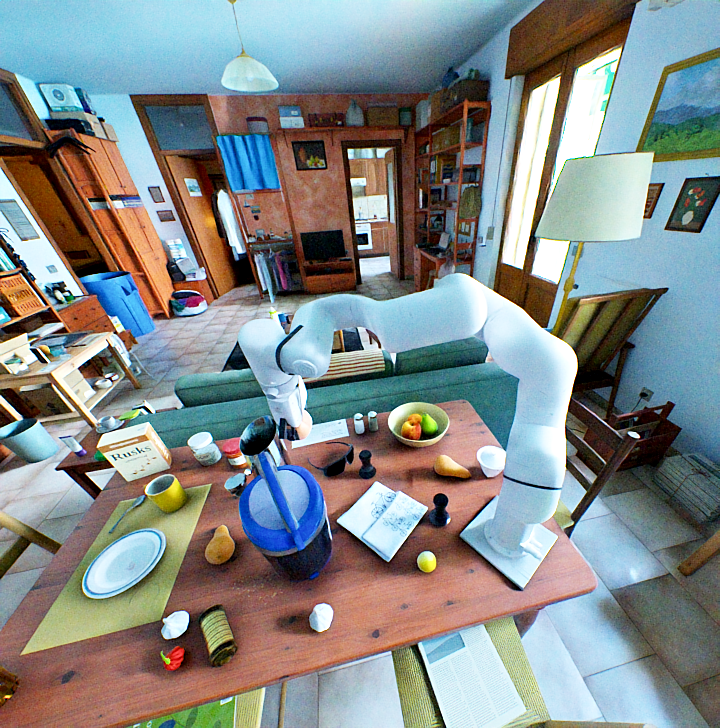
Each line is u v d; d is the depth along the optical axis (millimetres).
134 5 2189
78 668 614
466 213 3656
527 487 509
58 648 644
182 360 3494
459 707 739
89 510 933
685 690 1069
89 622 679
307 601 695
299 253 5352
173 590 729
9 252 2505
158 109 4648
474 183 3779
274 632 649
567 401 497
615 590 1339
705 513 1539
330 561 768
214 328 4313
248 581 738
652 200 1794
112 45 2717
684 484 1621
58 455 2249
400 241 5650
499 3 2423
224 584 735
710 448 1714
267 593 713
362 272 6835
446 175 4081
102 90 3757
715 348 1616
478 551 764
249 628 657
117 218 3920
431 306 424
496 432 1606
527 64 2520
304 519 609
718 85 1428
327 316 522
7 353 2101
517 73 2697
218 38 2703
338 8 2365
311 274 5320
